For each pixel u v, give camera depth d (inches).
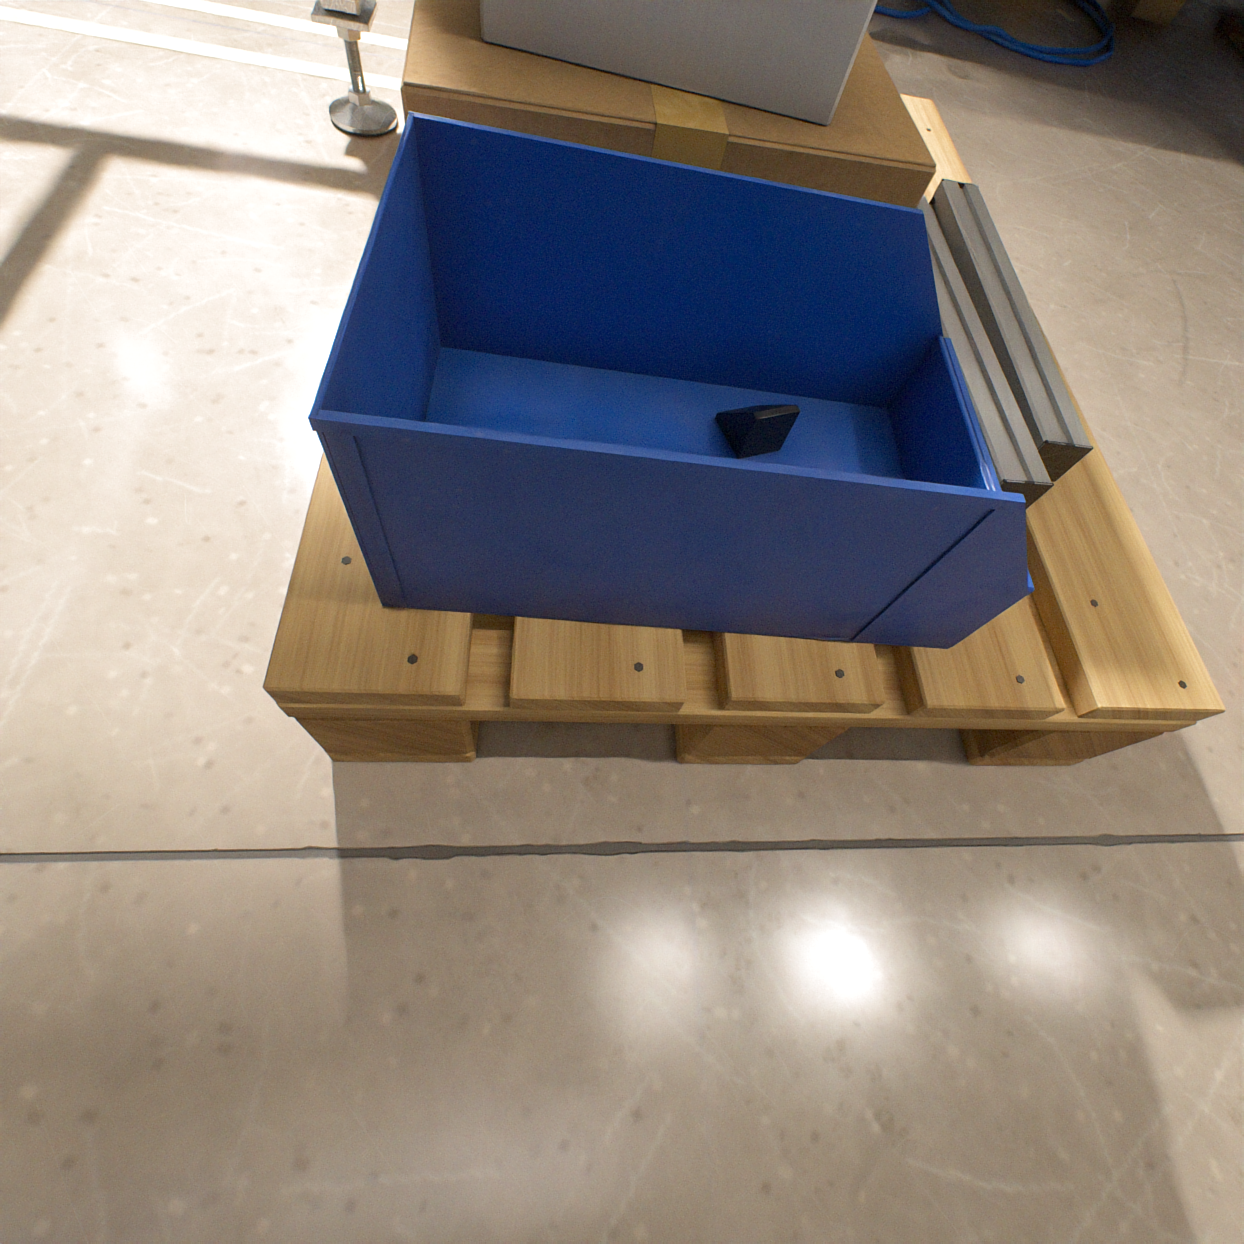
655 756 19.55
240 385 23.30
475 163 13.83
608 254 15.65
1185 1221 16.31
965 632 15.52
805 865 18.81
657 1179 14.86
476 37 16.57
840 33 15.85
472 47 16.30
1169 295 38.25
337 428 9.30
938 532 11.79
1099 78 53.04
